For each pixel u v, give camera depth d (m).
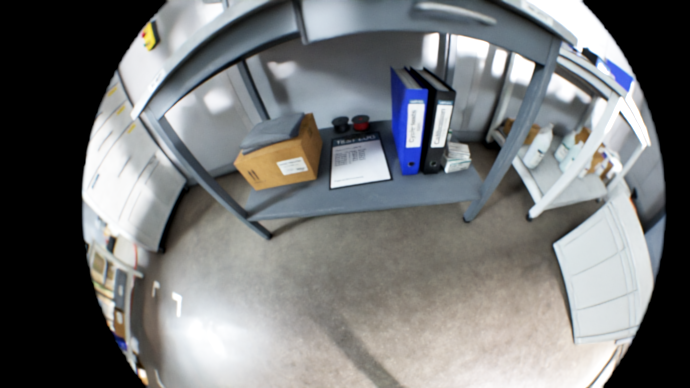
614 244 0.204
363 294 0.595
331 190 0.614
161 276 0.593
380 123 0.833
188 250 0.721
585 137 0.544
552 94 0.604
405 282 0.607
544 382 0.219
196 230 0.805
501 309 0.491
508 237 0.650
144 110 0.116
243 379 0.355
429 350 0.456
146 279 0.547
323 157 0.719
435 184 0.593
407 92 0.367
